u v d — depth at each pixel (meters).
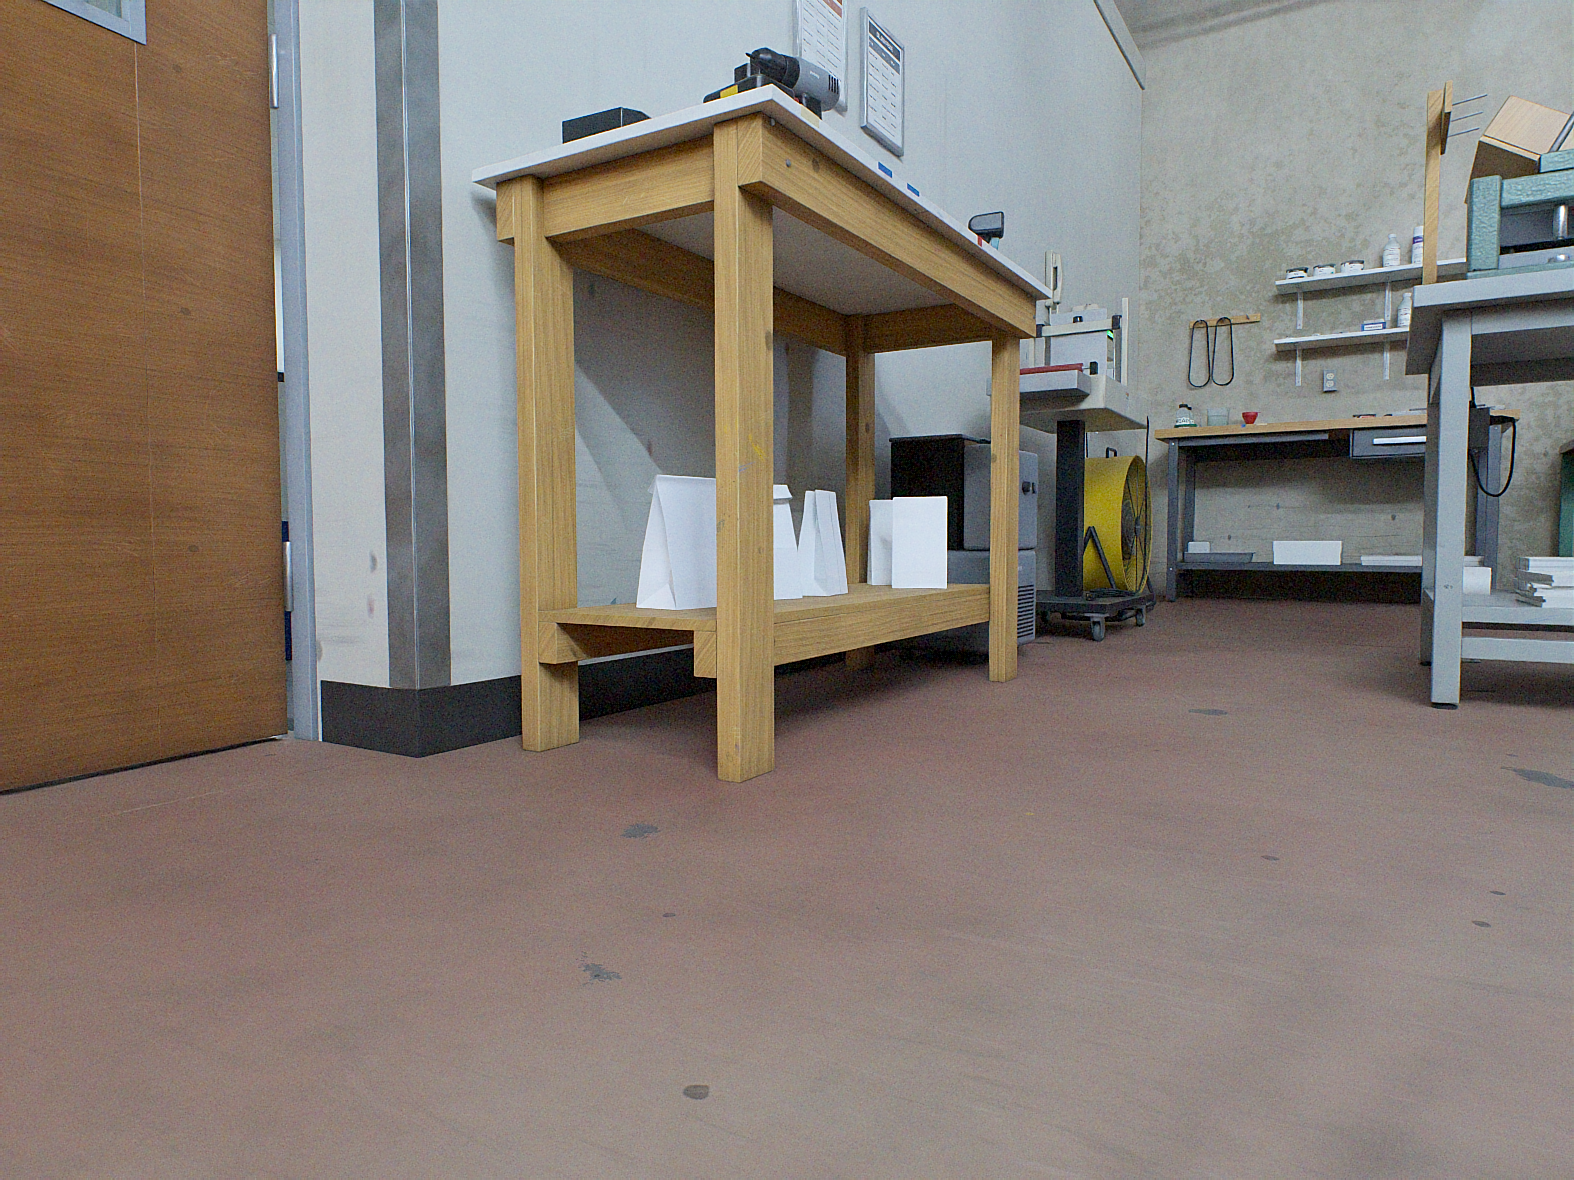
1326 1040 0.642
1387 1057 0.621
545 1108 0.567
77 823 1.139
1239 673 2.377
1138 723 1.740
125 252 1.376
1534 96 4.634
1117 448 5.251
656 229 1.737
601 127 1.444
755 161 1.262
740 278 1.290
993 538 2.234
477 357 1.554
